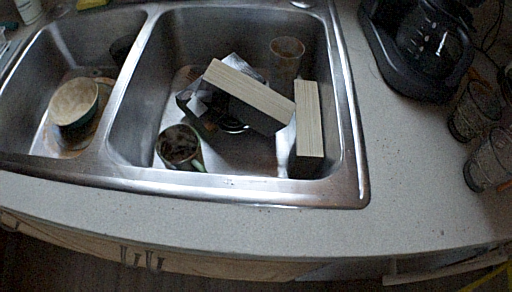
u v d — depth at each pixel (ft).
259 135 2.079
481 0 0.938
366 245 1.131
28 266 3.499
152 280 3.680
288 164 1.932
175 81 2.312
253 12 1.945
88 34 2.081
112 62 2.371
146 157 1.870
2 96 1.541
